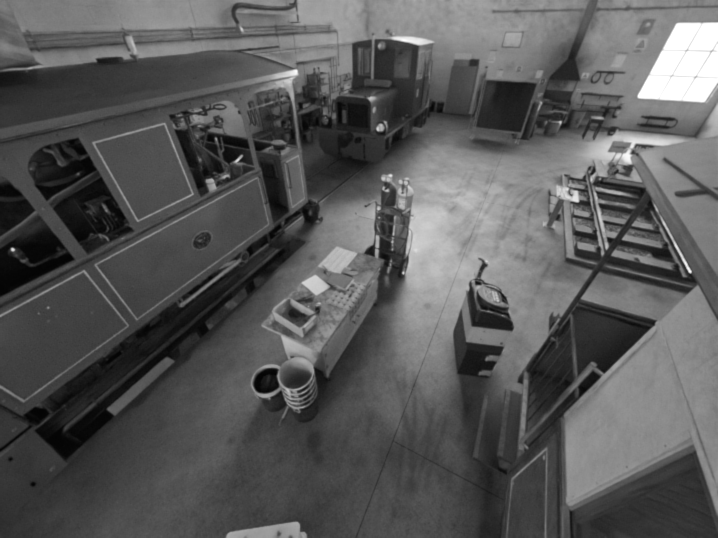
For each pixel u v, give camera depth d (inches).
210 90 115.96
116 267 105.88
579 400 58.85
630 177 250.74
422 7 463.01
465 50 469.43
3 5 80.69
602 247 199.53
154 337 158.86
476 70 462.66
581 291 80.94
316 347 112.04
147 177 106.37
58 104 84.98
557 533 51.33
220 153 159.43
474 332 123.42
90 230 122.88
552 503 56.83
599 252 197.71
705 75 377.20
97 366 123.16
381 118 334.04
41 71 104.19
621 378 48.09
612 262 196.74
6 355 86.19
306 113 401.32
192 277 136.17
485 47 456.12
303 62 391.83
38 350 92.62
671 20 361.33
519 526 67.94
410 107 359.25
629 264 192.72
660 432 36.81
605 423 48.45
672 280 184.04
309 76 416.46
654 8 359.53
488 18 435.55
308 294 133.88
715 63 368.15
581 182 287.27
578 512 50.05
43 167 111.22
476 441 107.60
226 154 190.43
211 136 208.51
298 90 397.94
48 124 78.79
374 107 310.20
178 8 248.07
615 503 42.36
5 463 111.76
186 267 131.75
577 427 56.72
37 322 90.38
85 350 104.70
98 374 123.80
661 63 388.14
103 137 91.63
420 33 483.39
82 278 97.56
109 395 145.95
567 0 390.35
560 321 89.37
